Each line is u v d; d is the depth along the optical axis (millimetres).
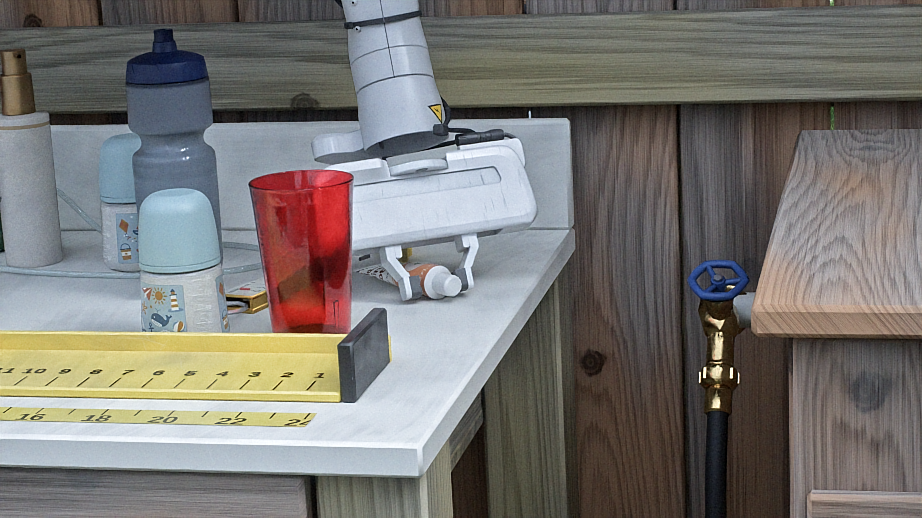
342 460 1308
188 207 1517
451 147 1909
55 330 1630
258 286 1678
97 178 1998
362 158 1711
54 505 1375
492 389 1889
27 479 1375
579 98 1890
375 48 1663
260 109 1966
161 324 1530
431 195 1659
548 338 1864
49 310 1698
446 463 1389
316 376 1432
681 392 1980
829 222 1453
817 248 1374
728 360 1742
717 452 1709
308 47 1937
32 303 1725
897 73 1819
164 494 1354
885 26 1812
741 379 1960
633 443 2002
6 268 1866
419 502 1330
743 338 1950
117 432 1351
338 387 1402
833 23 1821
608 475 2016
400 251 1648
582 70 1883
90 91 1999
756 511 1990
